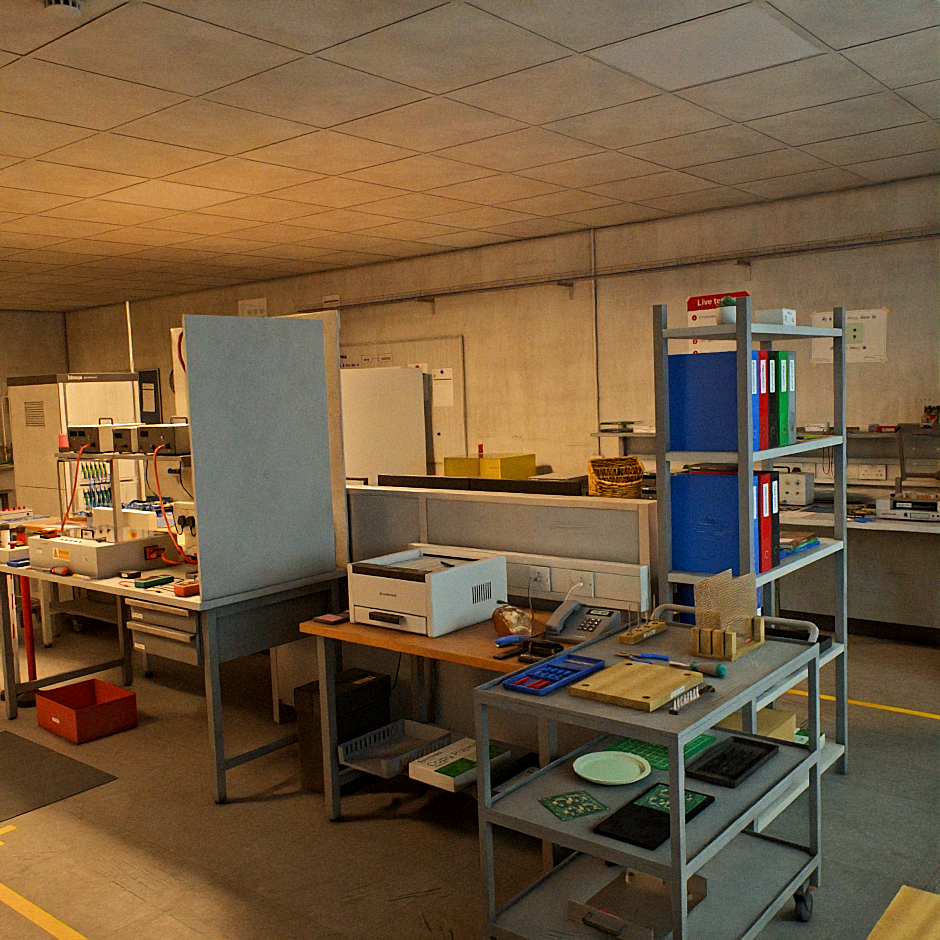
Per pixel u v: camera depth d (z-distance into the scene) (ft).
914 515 15.760
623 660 8.584
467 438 24.519
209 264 25.021
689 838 7.287
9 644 15.566
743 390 9.668
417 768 10.797
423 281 24.981
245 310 29.707
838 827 10.849
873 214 17.819
